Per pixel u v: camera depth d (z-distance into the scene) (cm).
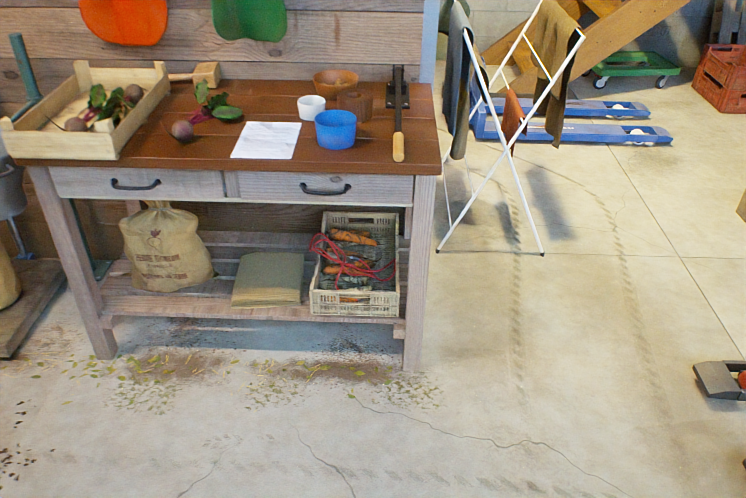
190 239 209.2
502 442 190.9
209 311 207.3
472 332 231.6
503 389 208.7
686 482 179.5
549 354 222.5
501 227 291.0
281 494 175.5
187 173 170.5
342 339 227.9
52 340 225.6
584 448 189.2
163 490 175.9
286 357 220.0
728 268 266.1
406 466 183.5
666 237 286.6
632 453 187.8
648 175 335.2
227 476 180.0
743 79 393.4
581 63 392.8
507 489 177.4
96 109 183.8
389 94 200.3
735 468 183.4
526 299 247.8
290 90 205.6
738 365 208.6
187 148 169.3
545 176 332.8
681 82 455.9
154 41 198.3
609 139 360.4
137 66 213.8
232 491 176.0
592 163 346.0
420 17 200.5
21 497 173.2
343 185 171.1
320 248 223.1
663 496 175.7
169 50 209.9
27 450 186.0
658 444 190.5
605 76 428.5
